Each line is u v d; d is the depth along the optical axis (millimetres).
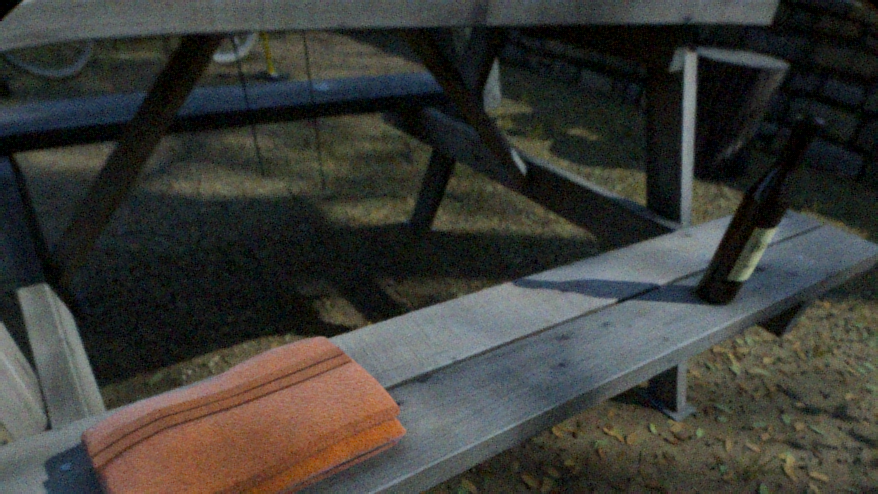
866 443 1185
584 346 605
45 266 775
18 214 835
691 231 866
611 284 715
